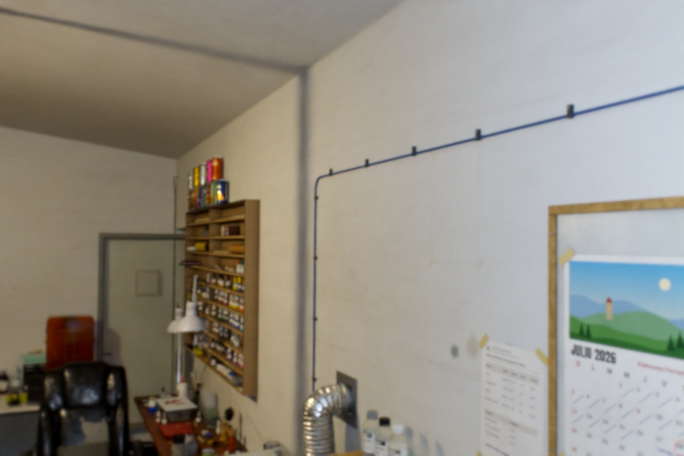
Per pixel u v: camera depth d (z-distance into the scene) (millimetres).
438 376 1658
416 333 1763
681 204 1001
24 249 4925
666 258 1029
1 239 4859
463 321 1561
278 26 2169
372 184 2029
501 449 1415
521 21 1385
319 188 2441
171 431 3479
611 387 1125
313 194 2497
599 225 1159
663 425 1028
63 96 3609
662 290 1034
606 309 1139
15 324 4887
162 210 5378
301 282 2600
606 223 1145
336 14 2010
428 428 1697
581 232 1199
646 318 1062
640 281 1074
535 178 1335
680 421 1000
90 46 2642
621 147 1132
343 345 2209
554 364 1249
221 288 3538
